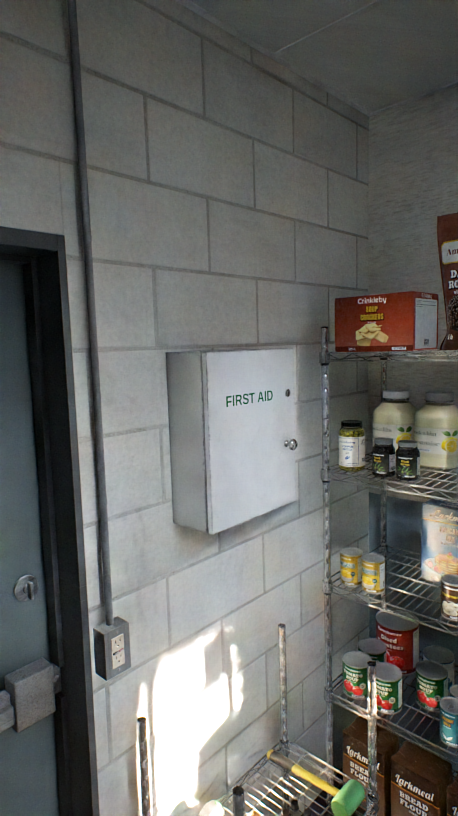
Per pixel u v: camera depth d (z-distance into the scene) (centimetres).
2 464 122.0
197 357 130.0
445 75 177.9
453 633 156.1
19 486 125.3
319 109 182.5
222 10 139.7
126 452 130.7
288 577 184.1
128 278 128.3
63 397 119.0
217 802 148.5
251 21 144.8
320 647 201.8
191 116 140.3
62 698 131.8
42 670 126.8
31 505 127.7
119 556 130.8
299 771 163.2
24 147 108.3
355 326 169.6
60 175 114.2
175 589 145.2
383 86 183.8
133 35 125.9
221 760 163.2
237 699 167.3
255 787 176.5
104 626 126.6
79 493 121.3
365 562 176.1
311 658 197.6
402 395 189.0
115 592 130.6
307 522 190.9
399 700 177.9
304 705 195.7
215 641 158.3
